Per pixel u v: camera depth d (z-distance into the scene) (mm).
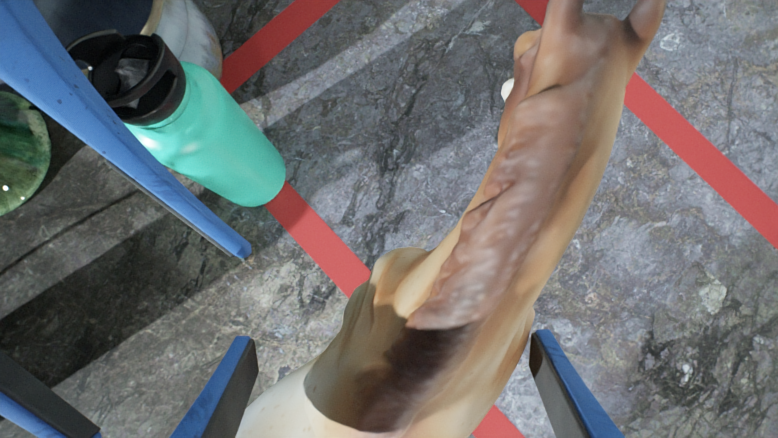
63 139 544
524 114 76
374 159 533
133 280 518
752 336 496
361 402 94
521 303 84
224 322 509
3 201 521
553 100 73
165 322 511
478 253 77
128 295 516
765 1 551
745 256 508
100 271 520
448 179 528
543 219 75
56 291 518
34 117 537
